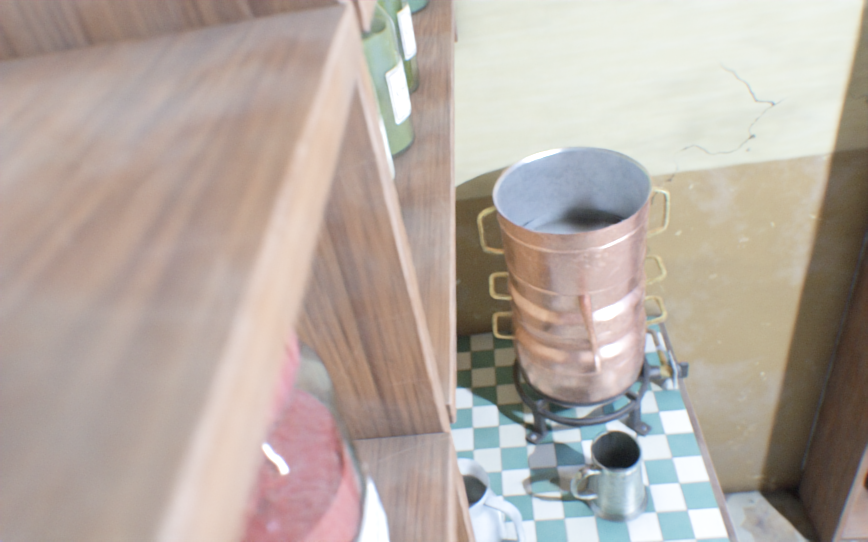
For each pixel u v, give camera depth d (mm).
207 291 132
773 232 1356
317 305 352
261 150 175
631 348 1164
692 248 1386
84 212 165
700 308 1484
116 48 261
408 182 636
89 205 168
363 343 368
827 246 1373
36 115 221
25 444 109
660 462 1219
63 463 105
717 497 1151
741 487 1881
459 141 1253
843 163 1257
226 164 172
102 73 242
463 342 1532
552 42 1135
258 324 129
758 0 1084
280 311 142
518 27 1121
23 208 173
